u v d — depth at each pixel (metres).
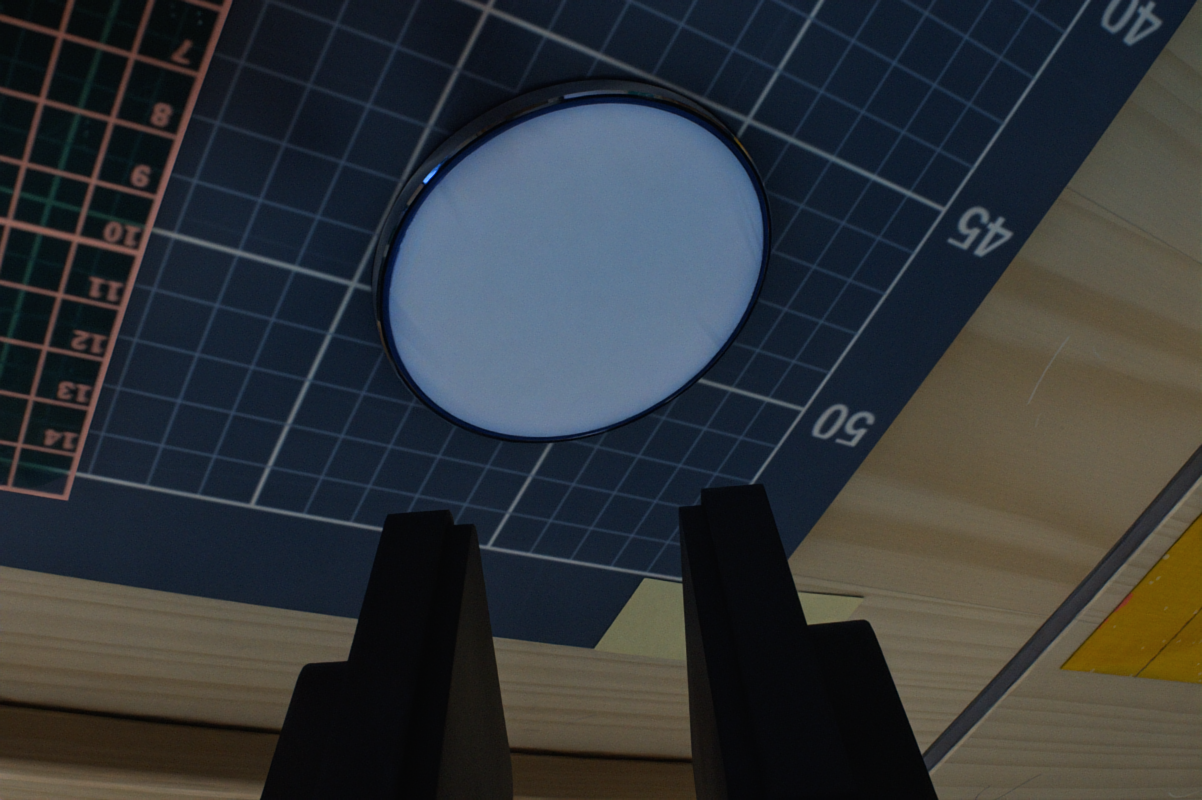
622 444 0.236
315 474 0.216
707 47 0.187
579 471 0.237
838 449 0.258
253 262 0.185
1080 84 0.215
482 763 0.091
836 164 0.210
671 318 0.213
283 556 0.227
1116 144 0.232
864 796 0.075
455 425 0.213
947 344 0.248
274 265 0.187
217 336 0.192
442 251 0.189
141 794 0.235
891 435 0.266
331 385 0.205
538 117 0.180
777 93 0.196
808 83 0.197
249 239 0.183
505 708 0.284
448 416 0.211
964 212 0.226
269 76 0.167
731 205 0.201
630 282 0.205
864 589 0.301
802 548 0.281
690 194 0.197
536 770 0.293
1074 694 0.382
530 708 0.287
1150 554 0.340
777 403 0.243
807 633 0.079
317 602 0.237
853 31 0.193
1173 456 0.311
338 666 0.093
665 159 0.191
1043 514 0.307
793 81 0.196
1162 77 0.225
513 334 0.204
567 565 0.254
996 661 0.348
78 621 0.224
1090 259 0.251
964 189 0.223
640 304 0.209
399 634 0.082
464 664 0.087
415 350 0.200
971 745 0.379
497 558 0.246
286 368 0.200
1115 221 0.246
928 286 0.236
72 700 0.237
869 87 0.201
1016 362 0.264
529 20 0.175
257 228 0.182
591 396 0.219
